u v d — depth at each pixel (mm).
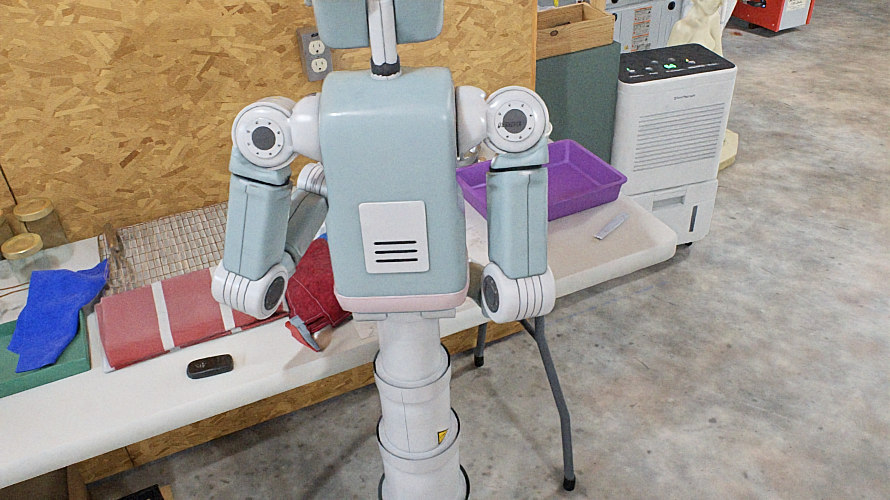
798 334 2300
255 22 1509
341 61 1632
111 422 1136
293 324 1256
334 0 786
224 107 1573
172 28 1446
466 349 2294
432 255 912
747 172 3145
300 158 1712
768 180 3082
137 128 1517
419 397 1067
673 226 2568
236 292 969
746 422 2020
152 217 1632
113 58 1429
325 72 1574
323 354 1242
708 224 2608
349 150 835
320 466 1964
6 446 1105
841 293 2454
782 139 3379
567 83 2172
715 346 2273
